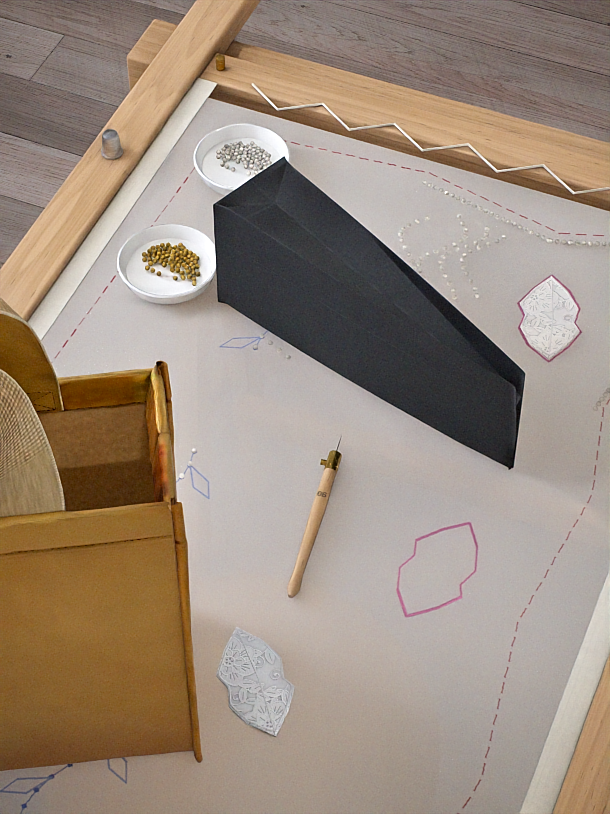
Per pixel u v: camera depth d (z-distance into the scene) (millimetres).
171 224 1376
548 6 2828
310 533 1195
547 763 1095
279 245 1236
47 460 876
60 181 2570
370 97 1494
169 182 1427
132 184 1425
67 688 1010
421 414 1254
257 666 1138
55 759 1076
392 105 1488
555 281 1354
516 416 1200
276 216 1258
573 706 1120
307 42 2771
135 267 1361
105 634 972
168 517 905
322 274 1220
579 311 1337
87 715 1039
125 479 1040
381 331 1216
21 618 951
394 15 2814
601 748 1095
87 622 961
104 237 1387
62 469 1025
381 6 2829
